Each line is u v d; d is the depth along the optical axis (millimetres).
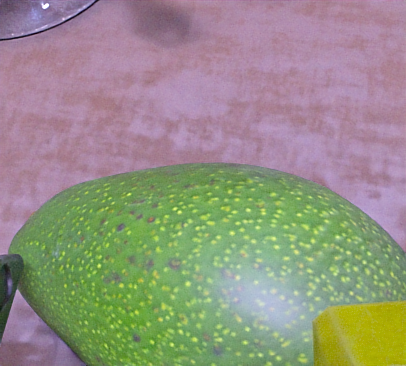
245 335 120
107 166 197
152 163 196
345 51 202
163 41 208
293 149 194
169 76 204
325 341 65
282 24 207
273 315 120
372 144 192
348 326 66
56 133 202
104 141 200
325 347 65
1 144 202
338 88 199
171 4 212
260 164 193
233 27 208
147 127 200
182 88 203
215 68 204
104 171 197
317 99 198
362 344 62
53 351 182
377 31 203
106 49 209
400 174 189
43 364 181
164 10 212
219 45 206
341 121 195
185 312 124
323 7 207
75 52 210
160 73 205
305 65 202
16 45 213
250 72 203
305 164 192
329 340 65
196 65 205
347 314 68
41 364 181
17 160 200
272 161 193
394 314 67
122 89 204
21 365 181
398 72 199
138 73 206
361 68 200
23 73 209
